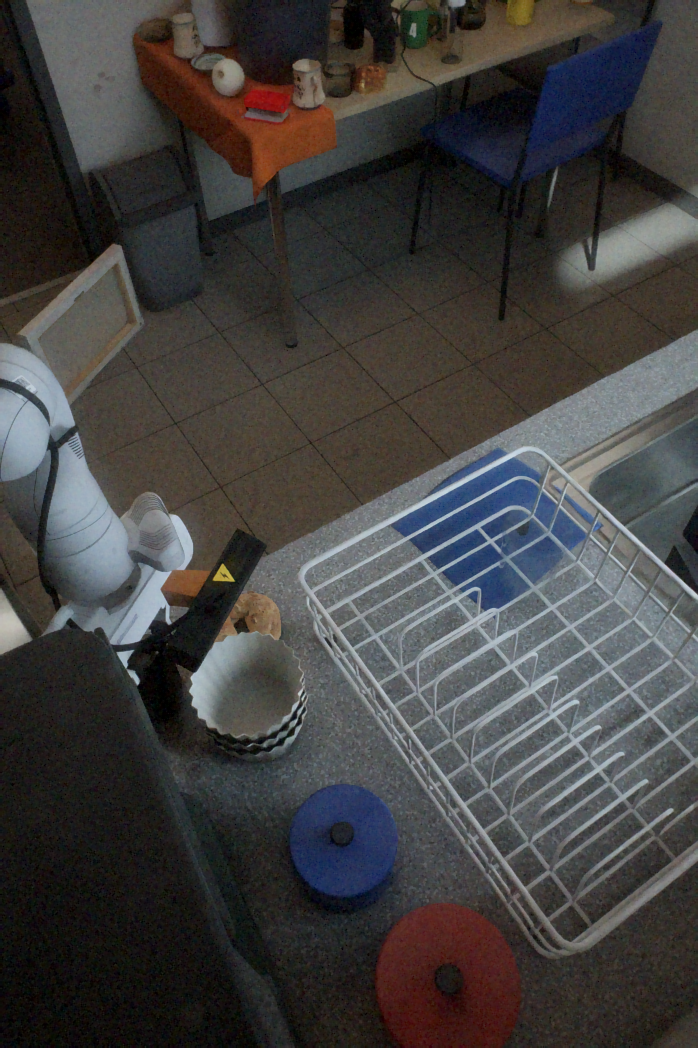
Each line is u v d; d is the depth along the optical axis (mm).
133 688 523
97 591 644
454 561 918
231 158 2049
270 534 2104
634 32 2039
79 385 2430
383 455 2258
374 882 663
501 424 2316
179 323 2640
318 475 2221
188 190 2426
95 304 2422
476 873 737
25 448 522
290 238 2911
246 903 700
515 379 2427
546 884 729
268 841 760
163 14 2318
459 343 2535
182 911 382
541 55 2711
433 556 951
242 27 1987
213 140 2123
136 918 381
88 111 2388
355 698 845
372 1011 674
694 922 706
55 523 589
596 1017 666
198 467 2254
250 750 746
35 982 366
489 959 578
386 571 941
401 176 3140
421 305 2655
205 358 2531
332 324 2611
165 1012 357
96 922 381
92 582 636
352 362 2497
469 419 2332
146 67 2315
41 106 2279
